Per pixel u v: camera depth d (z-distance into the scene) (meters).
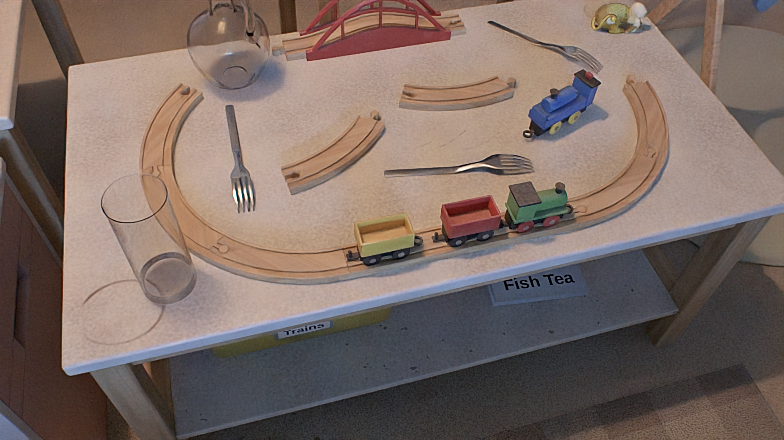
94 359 0.693
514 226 0.795
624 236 0.816
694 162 0.898
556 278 1.107
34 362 0.812
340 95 0.958
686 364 1.174
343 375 1.002
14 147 0.881
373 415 1.098
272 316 0.731
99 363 0.696
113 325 0.718
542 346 1.048
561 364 1.166
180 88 0.944
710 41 1.182
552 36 1.062
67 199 0.824
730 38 1.755
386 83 0.977
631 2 1.130
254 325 0.725
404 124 0.925
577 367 1.164
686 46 1.726
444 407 1.111
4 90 0.856
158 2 1.795
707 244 0.991
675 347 1.194
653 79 1.004
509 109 0.951
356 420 1.092
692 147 0.916
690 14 1.841
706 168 0.892
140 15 1.756
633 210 0.842
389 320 1.063
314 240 0.797
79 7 1.772
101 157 0.869
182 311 0.731
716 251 0.973
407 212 0.828
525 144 0.908
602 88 0.987
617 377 1.155
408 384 1.134
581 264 1.142
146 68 0.982
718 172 0.888
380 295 0.753
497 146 0.904
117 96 0.943
